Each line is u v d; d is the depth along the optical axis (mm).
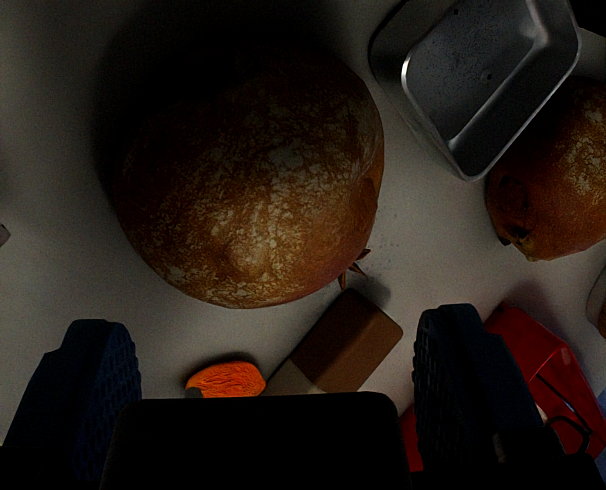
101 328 141
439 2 268
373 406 75
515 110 331
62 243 248
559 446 103
